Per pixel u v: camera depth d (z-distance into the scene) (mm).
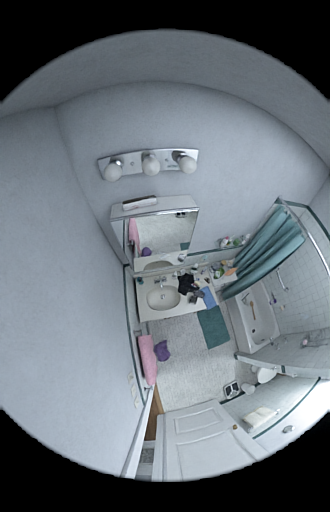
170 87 202
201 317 2039
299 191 691
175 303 1517
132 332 1010
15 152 93
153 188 620
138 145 411
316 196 703
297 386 513
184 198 666
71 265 397
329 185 465
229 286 1935
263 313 1836
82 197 516
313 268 916
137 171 495
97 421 149
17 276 154
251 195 741
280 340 1223
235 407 869
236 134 382
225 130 370
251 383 1271
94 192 550
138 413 430
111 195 596
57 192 317
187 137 407
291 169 511
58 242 332
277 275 1600
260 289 1958
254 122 305
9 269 133
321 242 768
